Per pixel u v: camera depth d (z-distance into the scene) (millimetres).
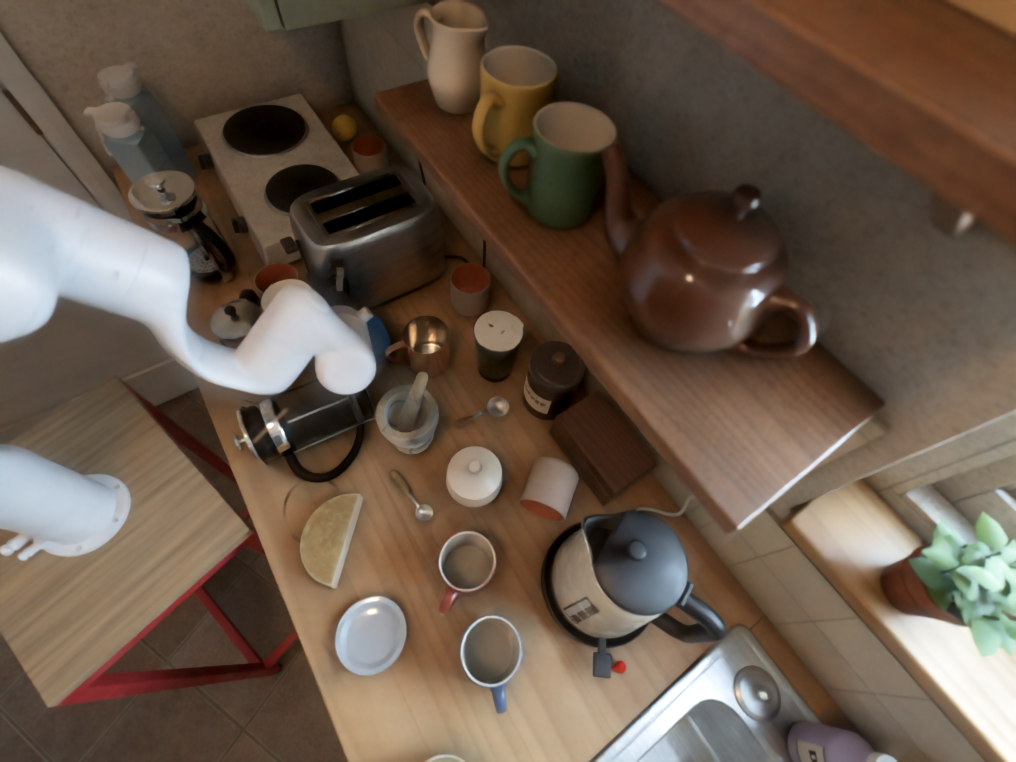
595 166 449
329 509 745
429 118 593
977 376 370
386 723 641
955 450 504
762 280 358
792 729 668
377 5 547
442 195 1093
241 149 1058
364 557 741
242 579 1509
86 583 702
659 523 587
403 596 719
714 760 790
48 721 1297
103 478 768
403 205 901
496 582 740
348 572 729
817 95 191
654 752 788
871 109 179
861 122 183
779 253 372
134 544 733
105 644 667
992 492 532
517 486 818
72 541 707
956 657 516
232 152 1064
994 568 445
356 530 760
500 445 853
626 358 439
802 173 413
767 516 639
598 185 480
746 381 438
